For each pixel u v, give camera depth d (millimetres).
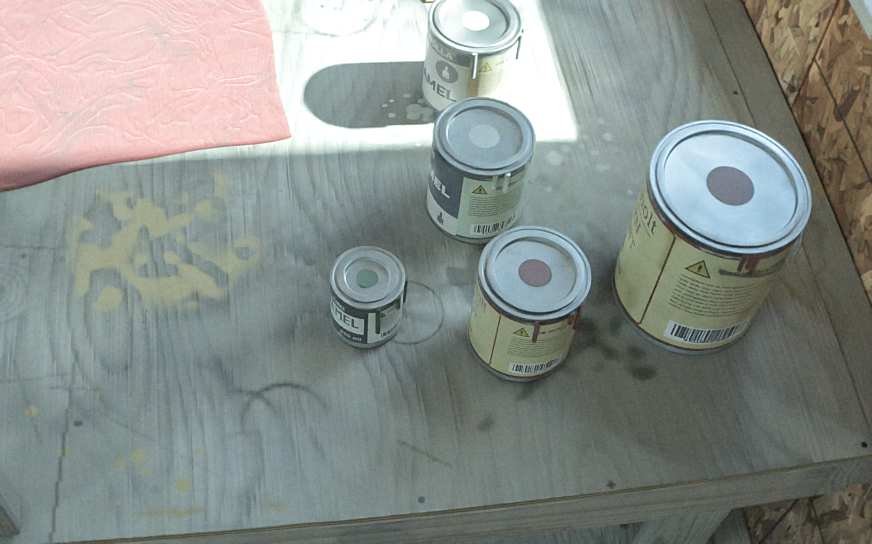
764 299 1180
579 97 1416
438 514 1103
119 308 1199
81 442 1108
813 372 1210
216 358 1173
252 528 1072
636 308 1202
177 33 1435
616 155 1366
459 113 1224
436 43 1297
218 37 1435
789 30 1421
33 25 1431
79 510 1067
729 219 1080
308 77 1405
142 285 1217
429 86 1364
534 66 1442
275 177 1312
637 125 1397
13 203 1268
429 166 1251
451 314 1223
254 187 1302
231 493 1090
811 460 1149
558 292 1102
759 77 1464
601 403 1173
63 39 1420
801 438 1163
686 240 1071
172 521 1069
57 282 1212
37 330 1176
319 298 1223
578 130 1385
